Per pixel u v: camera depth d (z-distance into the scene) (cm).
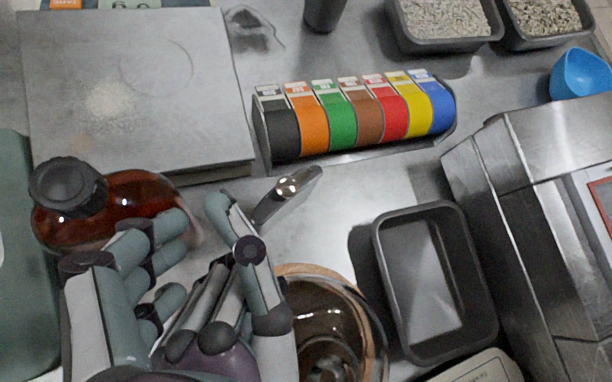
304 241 40.9
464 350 37.9
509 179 36.3
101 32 33.6
